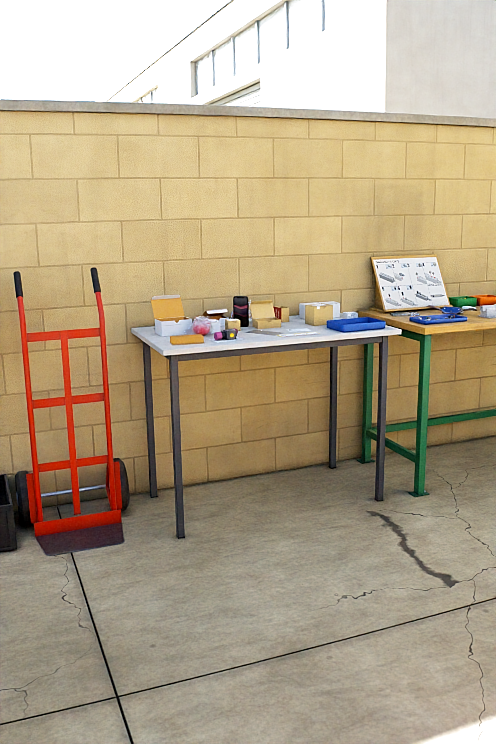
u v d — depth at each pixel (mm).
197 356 3021
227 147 3480
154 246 3448
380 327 3318
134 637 2421
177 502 3118
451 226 4052
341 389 4000
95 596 2686
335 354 3835
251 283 3672
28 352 3329
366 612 2551
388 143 3798
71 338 3091
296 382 3886
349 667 2241
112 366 3492
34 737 1945
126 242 3394
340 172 3729
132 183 3348
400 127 3805
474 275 4180
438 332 3374
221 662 2279
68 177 3236
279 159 3591
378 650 2325
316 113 3593
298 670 2232
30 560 2970
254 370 3778
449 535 3138
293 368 3861
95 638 2416
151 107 3288
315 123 3623
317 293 3823
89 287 3373
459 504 3464
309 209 3707
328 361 3933
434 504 3471
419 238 3989
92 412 3501
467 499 3521
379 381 3400
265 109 3491
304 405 3933
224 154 3482
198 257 3540
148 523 3317
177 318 3340
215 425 3760
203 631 2452
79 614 2564
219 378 3714
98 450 3552
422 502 3498
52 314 3335
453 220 4049
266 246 3661
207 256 3556
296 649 2341
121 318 3460
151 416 3522
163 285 3504
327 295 3848
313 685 2158
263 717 2021
